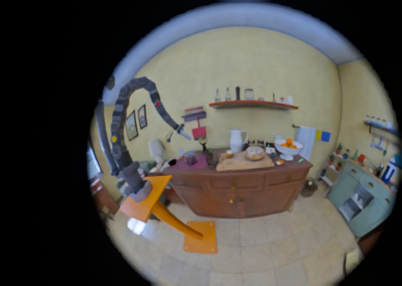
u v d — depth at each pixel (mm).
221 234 670
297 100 676
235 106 676
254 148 567
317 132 774
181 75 437
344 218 386
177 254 270
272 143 850
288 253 382
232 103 541
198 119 695
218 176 474
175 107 619
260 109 738
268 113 759
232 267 303
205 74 500
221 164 528
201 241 529
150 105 494
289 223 736
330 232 369
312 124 808
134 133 569
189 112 682
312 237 446
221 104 536
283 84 595
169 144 814
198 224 733
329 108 669
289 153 525
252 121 794
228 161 564
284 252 407
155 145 619
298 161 536
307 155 919
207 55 365
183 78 466
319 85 525
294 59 390
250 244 563
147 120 579
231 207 671
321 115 738
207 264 290
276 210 798
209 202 641
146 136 683
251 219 878
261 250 483
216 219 861
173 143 817
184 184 531
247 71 529
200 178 495
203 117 719
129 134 528
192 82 520
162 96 500
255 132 849
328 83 465
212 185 537
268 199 657
